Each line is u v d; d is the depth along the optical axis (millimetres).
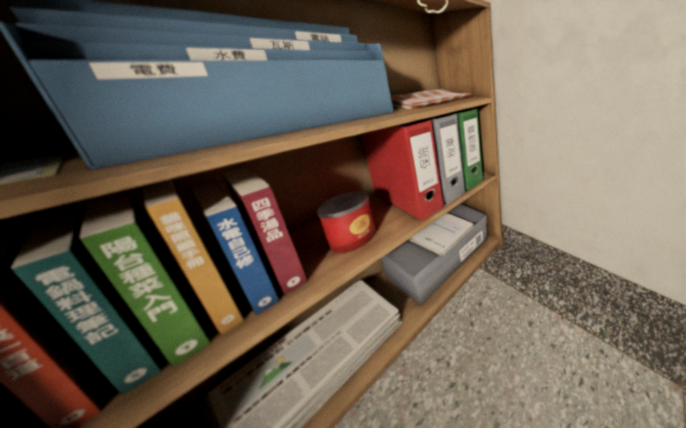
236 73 331
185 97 298
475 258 826
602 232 718
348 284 687
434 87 851
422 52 790
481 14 688
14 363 229
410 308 658
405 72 749
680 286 637
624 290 731
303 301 398
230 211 336
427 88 827
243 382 468
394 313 598
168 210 295
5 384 227
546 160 754
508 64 732
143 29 312
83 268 255
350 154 645
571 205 751
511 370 575
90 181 232
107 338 272
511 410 510
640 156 600
